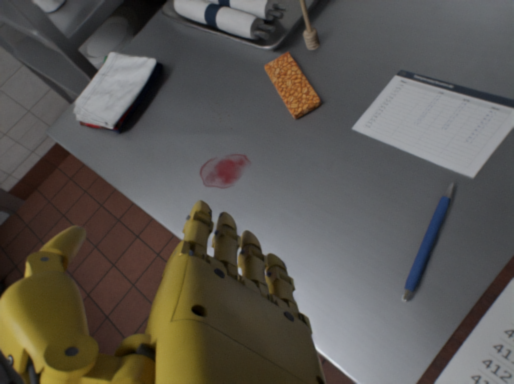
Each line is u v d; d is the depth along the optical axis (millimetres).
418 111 479
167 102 660
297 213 473
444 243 399
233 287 170
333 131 511
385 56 538
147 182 589
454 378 343
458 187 421
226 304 152
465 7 529
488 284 370
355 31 580
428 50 518
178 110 641
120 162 631
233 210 509
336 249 435
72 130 717
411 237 413
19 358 124
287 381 136
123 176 613
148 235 1638
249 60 636
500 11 507
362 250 424
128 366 123
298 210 474
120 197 1802
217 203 523
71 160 2055
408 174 447
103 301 1562
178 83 674
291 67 573
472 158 429
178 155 592
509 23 494
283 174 507
